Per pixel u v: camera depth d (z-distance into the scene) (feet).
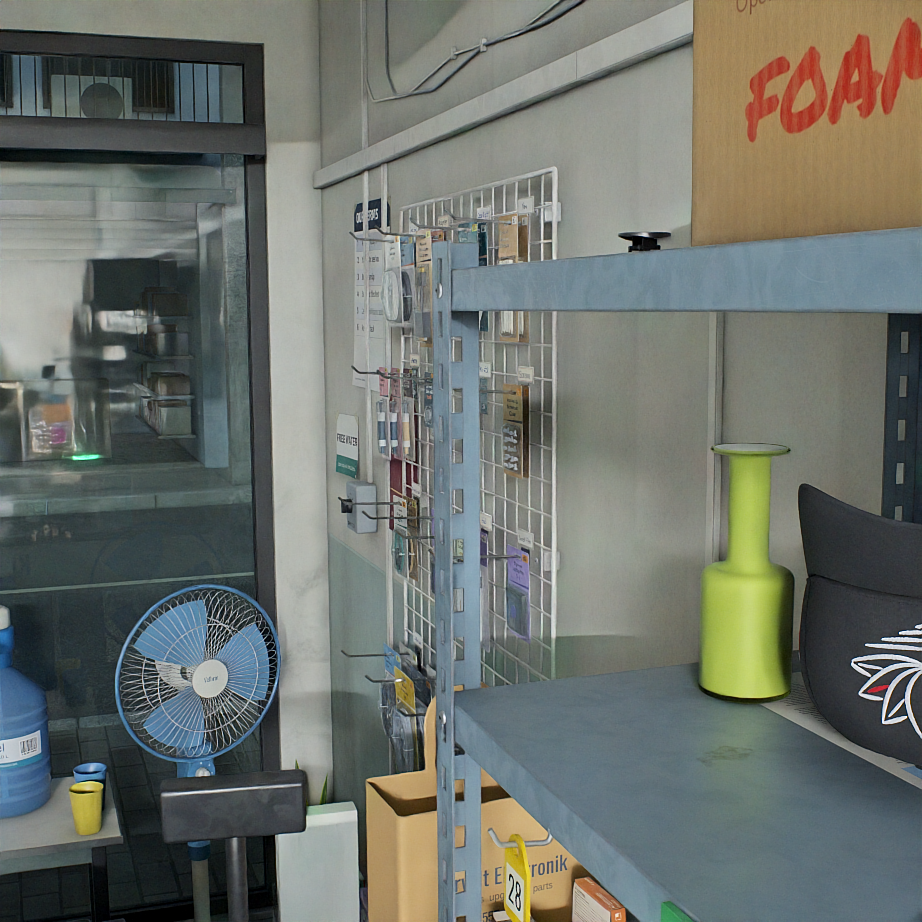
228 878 4.792
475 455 3.058
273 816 4.768
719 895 2.004
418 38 7.748
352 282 9.543
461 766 3.142
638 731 2.795
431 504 7.942
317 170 10.350
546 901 5.101
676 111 4.794
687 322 4.798
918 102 1.520
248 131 9.813
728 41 1.903
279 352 10.416
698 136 2.003
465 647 3.108
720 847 2.185
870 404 3.778
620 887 2.176
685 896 2.002
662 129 4.905
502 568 6.805
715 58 1.941
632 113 5.134
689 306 1.861
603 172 5.415
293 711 10.817
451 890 3.060
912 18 1.520
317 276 10.454
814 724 2.822
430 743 5.286
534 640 6.139
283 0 10.090
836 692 2.451
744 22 1.859
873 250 1.452
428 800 5.313
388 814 4.918
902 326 3.459
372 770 9.681
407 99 8.020
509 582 6.298
